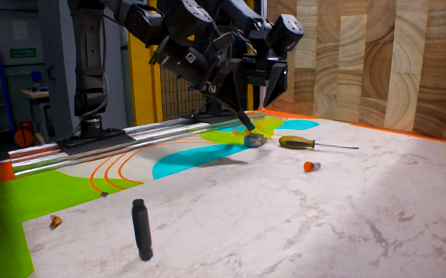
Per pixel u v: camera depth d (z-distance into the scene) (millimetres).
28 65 4187
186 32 453
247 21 714
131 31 510
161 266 316
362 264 307
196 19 437
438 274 277
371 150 734
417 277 277
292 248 346
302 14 1128
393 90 926
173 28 455
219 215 431
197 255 337
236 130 976
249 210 444
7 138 4147
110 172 607
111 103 2098
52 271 297
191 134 904
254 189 519
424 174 559
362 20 950
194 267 316
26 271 294
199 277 299
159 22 471
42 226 388
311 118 1177
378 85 963
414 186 504
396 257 313
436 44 788
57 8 1708
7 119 4124
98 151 694
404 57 872
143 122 2155
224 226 401
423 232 358
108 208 449
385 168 602
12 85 4078
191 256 335
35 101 2716
